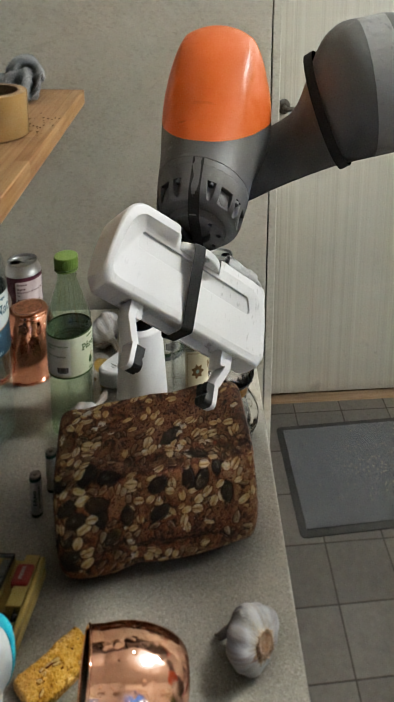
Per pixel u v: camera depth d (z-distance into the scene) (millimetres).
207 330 624
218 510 734
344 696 1612
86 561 709
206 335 622
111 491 695
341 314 2657
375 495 2212
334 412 2617
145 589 724
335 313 2653
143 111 1225
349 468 2324
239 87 692
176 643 586
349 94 694
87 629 594
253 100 702
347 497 2198
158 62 1209
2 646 506
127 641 565
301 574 1925
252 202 1295
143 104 1222
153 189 1262
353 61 693
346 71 695
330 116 715
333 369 2710
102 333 1128
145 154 1244
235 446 734
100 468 708
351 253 2602
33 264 1165
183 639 673
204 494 724
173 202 652
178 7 1192
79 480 697
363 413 2619
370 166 2530
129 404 793
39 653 654
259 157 719
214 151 661
